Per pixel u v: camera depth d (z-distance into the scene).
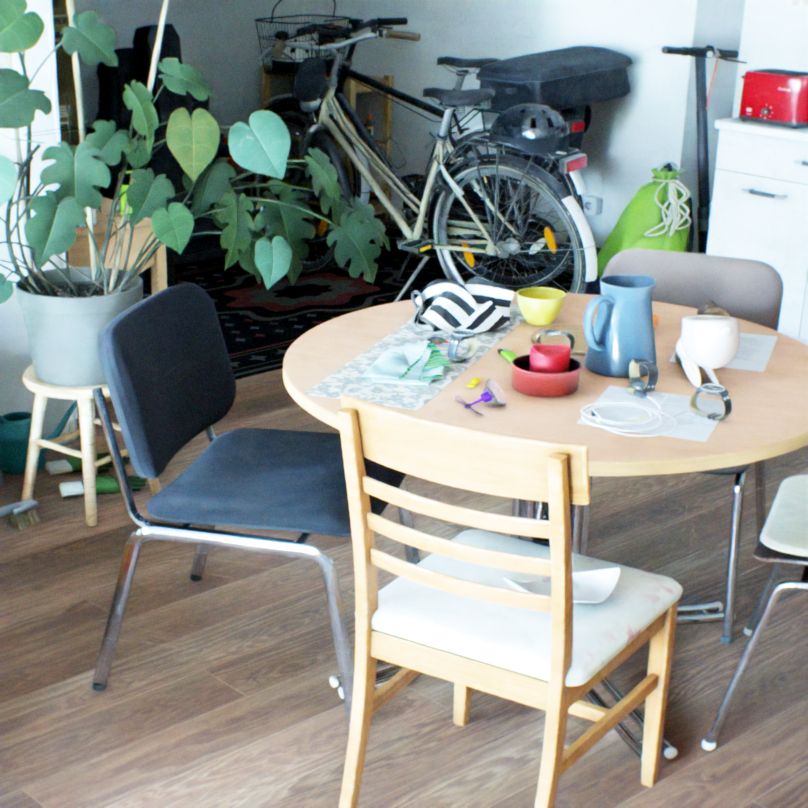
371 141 6.271
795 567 3.718
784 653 3.313
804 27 5.728
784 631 3.407
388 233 6.928
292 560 3.707
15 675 3.171
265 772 2.851
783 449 2.644
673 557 3.759
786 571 3.696
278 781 2.824
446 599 2.576
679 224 5.395
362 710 2.594
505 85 5.567
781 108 5.032
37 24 3.464
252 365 5.105
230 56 7.108
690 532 3.901
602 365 2.945
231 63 7.123
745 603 3.533
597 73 5.701
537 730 3.003
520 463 2.226
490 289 3.232
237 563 3.687
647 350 2.938
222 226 3.981
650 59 5.913
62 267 4.243
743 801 2.790
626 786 2.828
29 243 3.371
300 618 3.426
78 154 3.516
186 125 3.731
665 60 5.864
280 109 6.561
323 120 5.814
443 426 2.251
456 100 5.189
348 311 5.729
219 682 3.157
